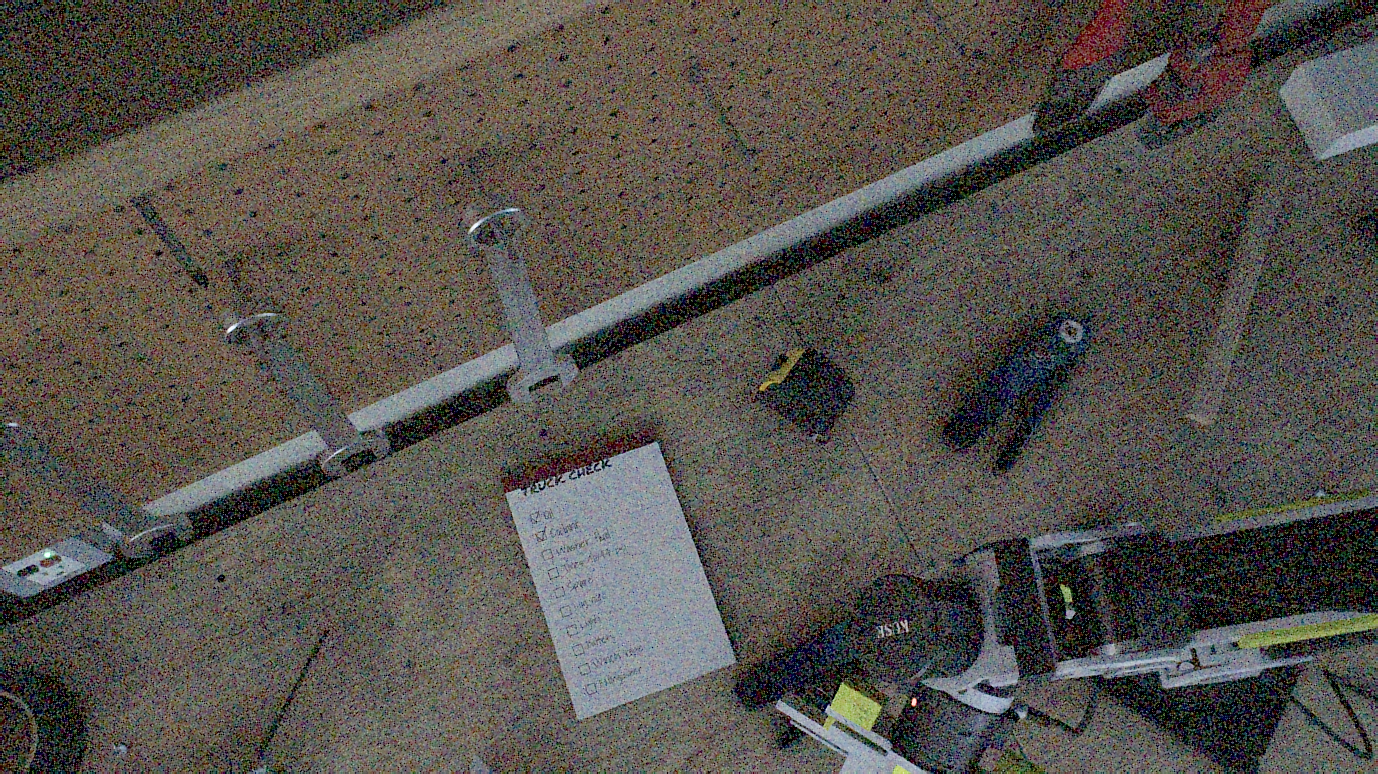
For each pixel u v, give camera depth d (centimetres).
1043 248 123.9
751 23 74.3
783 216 102.4
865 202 124.7
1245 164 126.9
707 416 118.5
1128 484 116.9
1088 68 89.4
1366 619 72.1
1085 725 82.3
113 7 24.7
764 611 113.1
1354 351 121.0
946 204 137.1
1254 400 119.5
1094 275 123.1
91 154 23.9
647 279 101.2
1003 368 118.4
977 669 77.5
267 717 109.9
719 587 113.7
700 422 118.3
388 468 116.7
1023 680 74.0
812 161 95.4
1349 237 124.6
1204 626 74.4
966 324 121.5
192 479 95.8
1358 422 118.9
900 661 75.6
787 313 121.9
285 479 119.7
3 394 73.4
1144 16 99.5
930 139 102.0
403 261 80.8
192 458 92.5
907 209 133.6
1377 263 123.8
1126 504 116.3
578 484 115.8
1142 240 124.3
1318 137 125.5
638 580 113.2
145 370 78.3
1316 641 87.3
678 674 110.8
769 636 112.4
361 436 89.8
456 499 115.9
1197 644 75.6
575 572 113.4
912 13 82.1
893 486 116.6
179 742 109.2
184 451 90.9
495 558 114.3
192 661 111.3
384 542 114.6
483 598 113.2
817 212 121.9
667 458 117.2
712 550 114.7
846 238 133.0
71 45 24.5
